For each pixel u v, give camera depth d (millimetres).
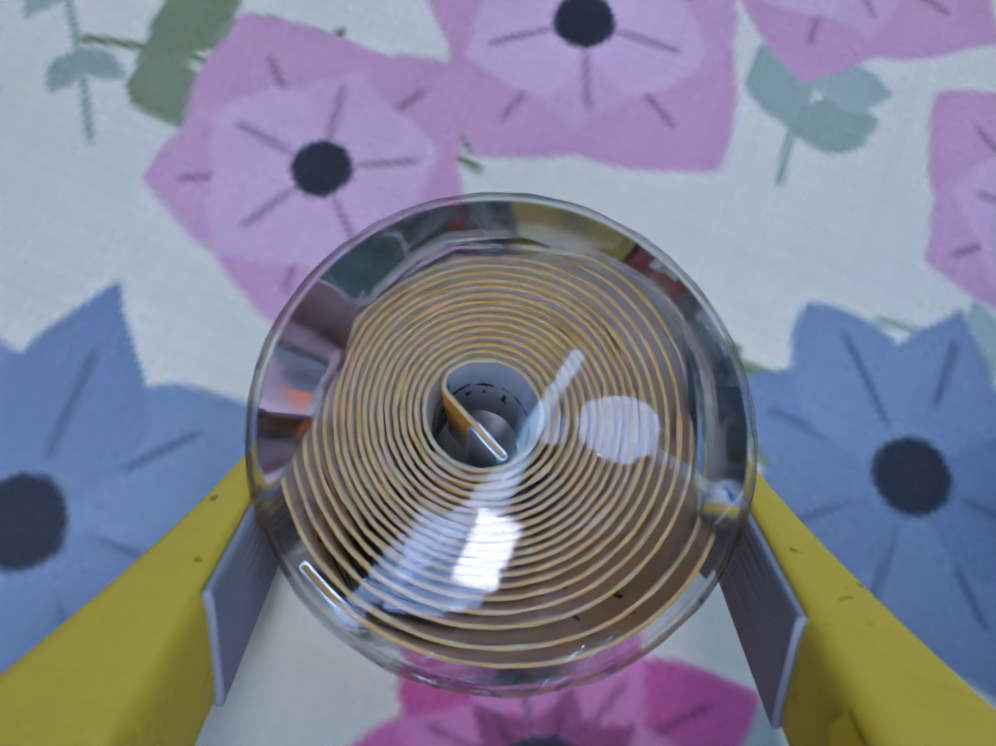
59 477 128
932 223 152
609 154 150
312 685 123
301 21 153
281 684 123
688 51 157
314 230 142
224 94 147
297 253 141
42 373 132
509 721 124
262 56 150
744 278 146
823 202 151
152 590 85
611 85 154
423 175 146
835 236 150
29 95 145
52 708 70
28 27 148
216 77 148
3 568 124
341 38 152
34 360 133
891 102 158
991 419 143
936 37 163
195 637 85
